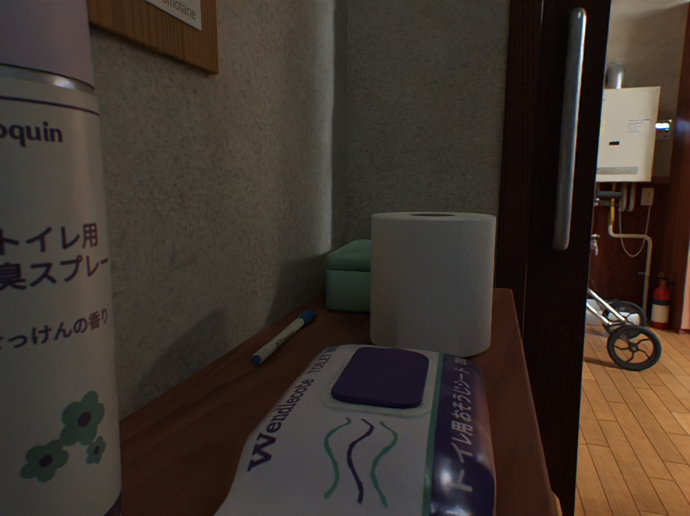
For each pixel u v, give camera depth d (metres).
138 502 0.234
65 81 0.155
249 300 0.480
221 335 0.432
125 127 0.311
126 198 0.314
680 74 3.485
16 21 0.143
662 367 2.693
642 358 2.826
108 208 0.300
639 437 1.953
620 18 3.539
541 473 0.257
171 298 0.362
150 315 0.341
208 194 0.403
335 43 0.702
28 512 0.157
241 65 0.447
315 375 0.272
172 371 0.367
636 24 3.519
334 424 0.214
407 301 0.415
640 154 3.385
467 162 0.731
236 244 0.451
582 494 1.593
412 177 0.755
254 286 0.489
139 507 0.230
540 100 0.734
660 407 2.215
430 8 0.717
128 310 0.320
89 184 0.165
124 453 0.275
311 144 0.626
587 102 0.718
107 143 0.297
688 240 3.191
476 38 0.706
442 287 0.406
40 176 0.149
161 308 0.352
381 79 0.748
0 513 0.153
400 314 0.420
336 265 0.560
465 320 0.415
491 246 0.426
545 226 0.755
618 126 3.398
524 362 0.417
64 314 0.158
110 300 0.181
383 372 0.259
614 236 3.623
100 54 0.290
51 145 0.151
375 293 0.444
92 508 0.172
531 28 0.677
